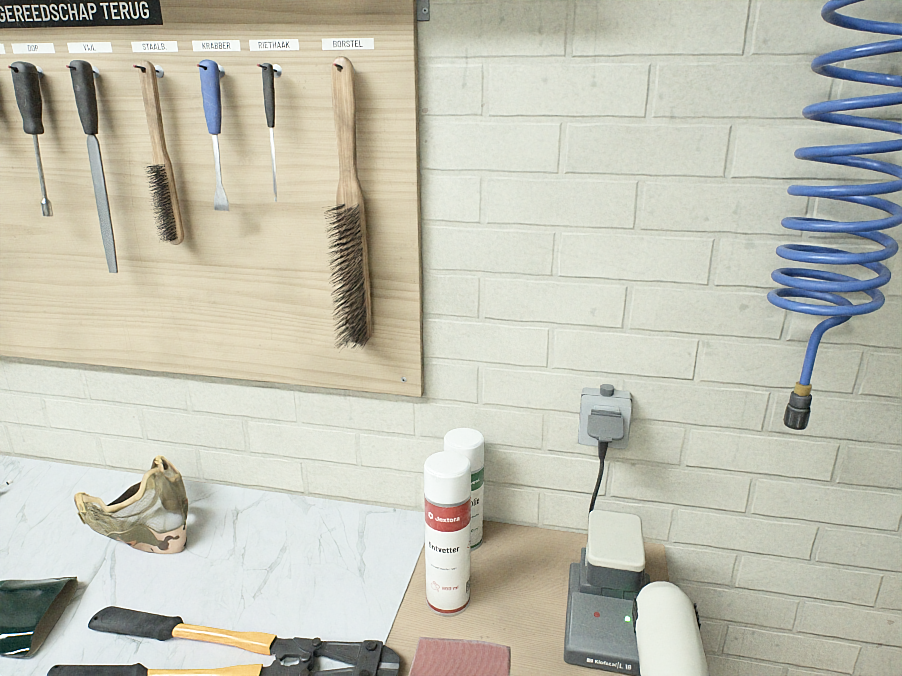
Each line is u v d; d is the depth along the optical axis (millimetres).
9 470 1272
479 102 883
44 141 1026
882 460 944
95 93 955
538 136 882
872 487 963
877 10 751
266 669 816
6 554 1042
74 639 881
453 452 890
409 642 881
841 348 899
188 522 1119
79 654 858
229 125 950
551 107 865
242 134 951
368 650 835
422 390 1051
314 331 1047
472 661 849
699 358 947
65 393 1238
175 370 1136
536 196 912
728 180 852
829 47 774
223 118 948
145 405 1206
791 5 767
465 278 980
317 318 1037
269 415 1153
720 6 783
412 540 1075
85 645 872
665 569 1015
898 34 699
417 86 884
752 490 1006
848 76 729
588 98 852
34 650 860
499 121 886
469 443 991
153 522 1015
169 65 937
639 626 638
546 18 828
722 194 859
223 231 1016
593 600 874
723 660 1136
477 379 1038
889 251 699
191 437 1211
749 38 789
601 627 843
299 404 1130
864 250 847
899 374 895
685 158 853
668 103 834
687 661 577
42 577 993
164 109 963
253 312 1059
